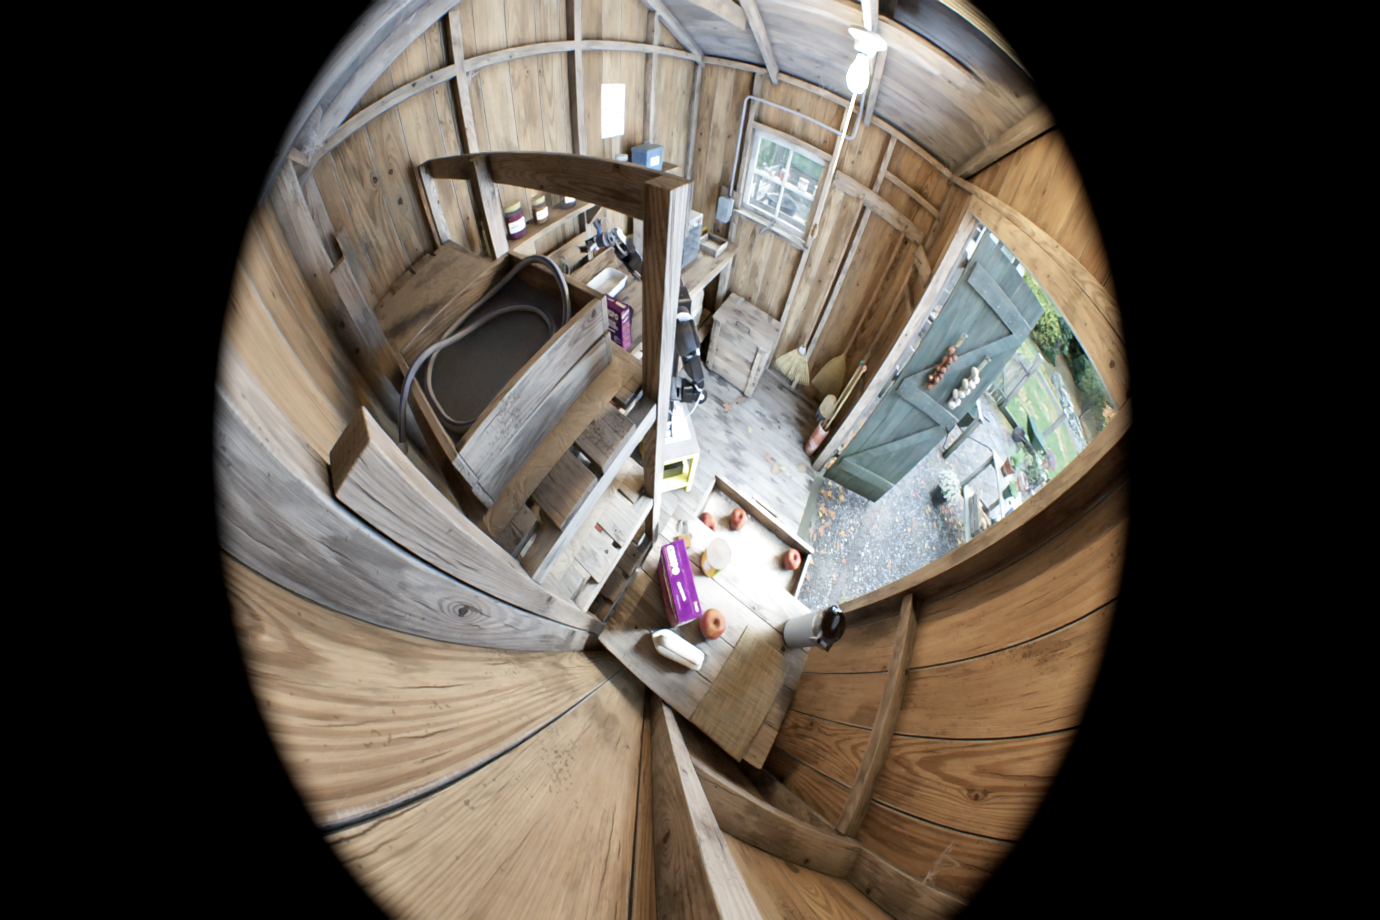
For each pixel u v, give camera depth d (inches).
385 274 24.25
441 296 22.78
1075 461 5.34
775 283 84.82
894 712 16.05
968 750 7.53
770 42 33.94
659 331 14.93
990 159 16.97
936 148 29.94
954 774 7.49
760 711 27.03
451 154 24.60
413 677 5.12
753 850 10.22
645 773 13.54
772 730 26.10
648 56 39.74
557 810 5.86
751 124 55.76
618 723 18.83
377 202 18.30
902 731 14.40
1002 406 128.69
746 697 27.81
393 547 5.15
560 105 34.57
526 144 34.29
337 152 9.51
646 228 11.32
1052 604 5.67
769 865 8.92
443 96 18.25
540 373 13.99
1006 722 5.78
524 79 26.41
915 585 20.28
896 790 11.19
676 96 54.39
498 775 5.26
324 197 10.69
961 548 15.68
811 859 9.76
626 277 64.14
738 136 61.59
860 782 14.00
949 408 49.18
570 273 60.28
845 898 6.10
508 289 19.01
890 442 64.95
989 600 11.83
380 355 14.34
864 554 77.16
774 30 29.69
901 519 83.70
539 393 14.56
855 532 80.27
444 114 20.04
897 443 63.69
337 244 14.86
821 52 29.18
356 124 9.47
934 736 11.04
